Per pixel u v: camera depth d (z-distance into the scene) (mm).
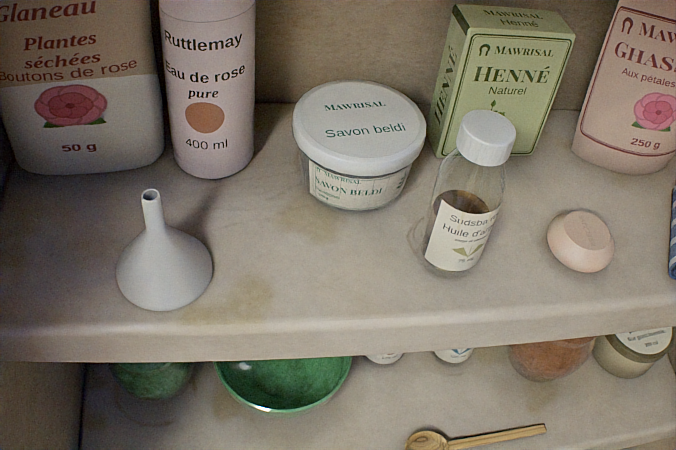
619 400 694
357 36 486
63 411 578
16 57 369
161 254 372
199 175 455
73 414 613
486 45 414
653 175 508
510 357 702
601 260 415
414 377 702
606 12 479
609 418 678
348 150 404
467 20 409
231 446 632
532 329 420
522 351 663
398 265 421
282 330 388
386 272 417
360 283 410
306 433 649
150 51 397
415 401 683
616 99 457
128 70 395
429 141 506
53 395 551
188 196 447
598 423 673
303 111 426
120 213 432
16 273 391
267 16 464
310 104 432
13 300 377
